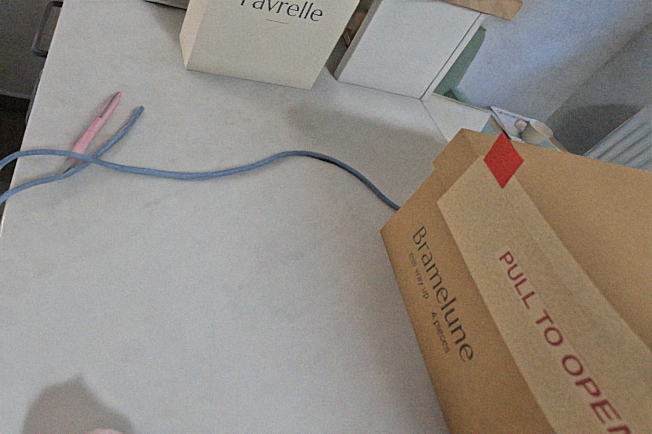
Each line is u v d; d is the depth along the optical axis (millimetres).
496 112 1614
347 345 356
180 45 644
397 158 562
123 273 366
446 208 366
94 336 322
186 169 469
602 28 1543
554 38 1574
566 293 254
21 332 312
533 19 1525
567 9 1496
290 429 298
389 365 348
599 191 346
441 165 386
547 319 261
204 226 420
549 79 1695
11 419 268
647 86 1503
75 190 418
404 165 554
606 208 330
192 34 595
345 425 306
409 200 425
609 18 1517
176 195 440
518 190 318
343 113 610
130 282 361
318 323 366
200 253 396
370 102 647
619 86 1583
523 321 276
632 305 257
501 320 291
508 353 287
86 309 336
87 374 300
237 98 580
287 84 624
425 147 595
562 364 248
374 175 527
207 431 287
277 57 593
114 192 427
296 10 548
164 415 290
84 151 457
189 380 312
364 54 639
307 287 392
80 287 349
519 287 283
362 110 626
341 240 441
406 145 588
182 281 372
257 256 406
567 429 241
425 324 365
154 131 501
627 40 1575
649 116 1381
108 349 317
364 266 422
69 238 380
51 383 291
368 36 620
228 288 376
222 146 507
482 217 327
